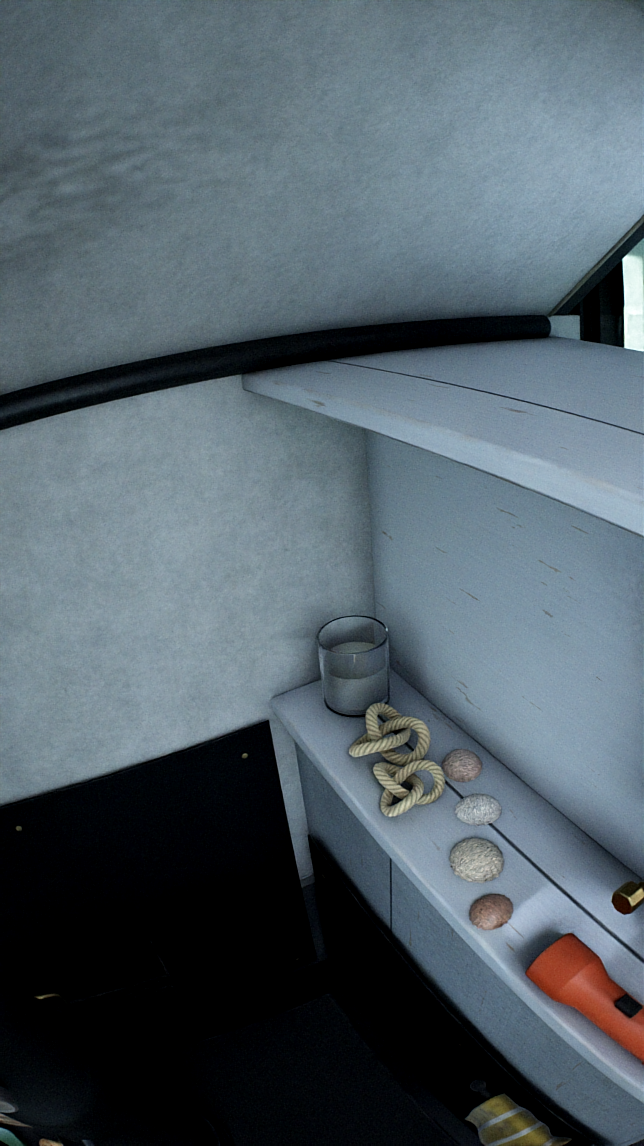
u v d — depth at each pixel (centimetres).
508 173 44.5
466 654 62.3
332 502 69.9
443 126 37.1
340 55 28.0
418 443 36.5
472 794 56.8
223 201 38.8
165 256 42.2
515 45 28.7
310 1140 40.7
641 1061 26.3
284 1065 52.0
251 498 65.1
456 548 59.2
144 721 68.0
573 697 48.9
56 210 32.7
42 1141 47.5
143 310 47.5
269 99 30.4
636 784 43.5
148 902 77.3
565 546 45.9
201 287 47.8
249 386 58.4
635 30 25.4
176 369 55.1
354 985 90.7
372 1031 88.7
